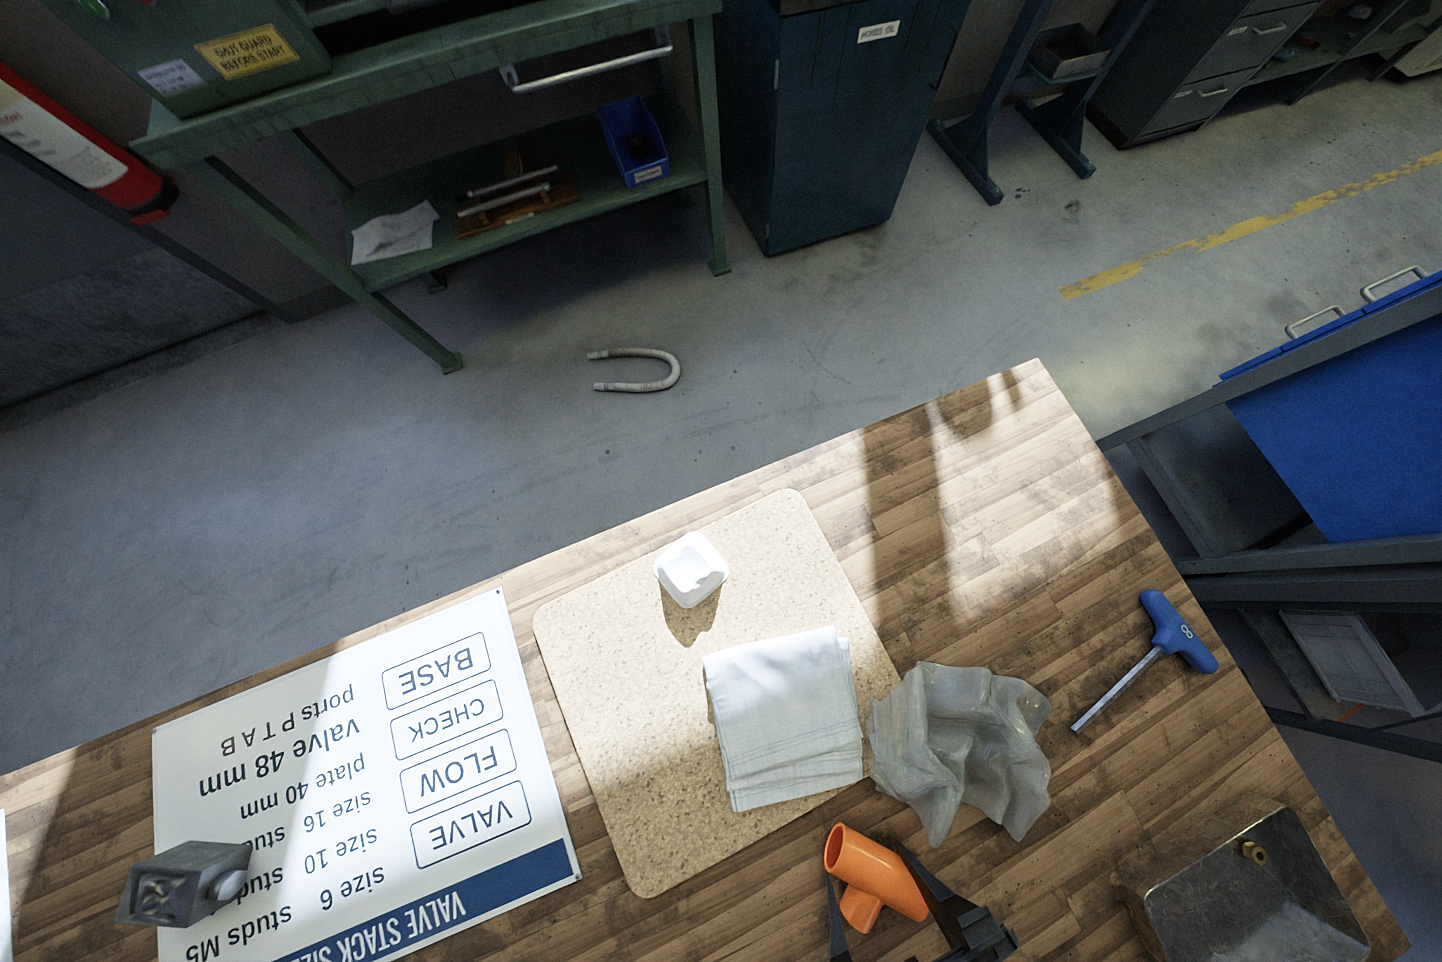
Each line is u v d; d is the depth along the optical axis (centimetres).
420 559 127.5
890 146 131.9
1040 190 176.7
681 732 38.3
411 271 109.1
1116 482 46.2
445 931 33.4
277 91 71.3
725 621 41.3
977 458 46.9
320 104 70.8
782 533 43.9
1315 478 89.0
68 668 116.1
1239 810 35.5
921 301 157.1
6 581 123.6
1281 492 116.0
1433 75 213.7
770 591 42.2
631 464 137.1
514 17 77.6
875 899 31.9
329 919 33.5
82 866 34.3
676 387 145.3
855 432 47.7
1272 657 105.6
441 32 76.3
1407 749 84.5
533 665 40.3
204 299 141.5
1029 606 42.2
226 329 152.8
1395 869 102.9
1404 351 70.4
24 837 34.8
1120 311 157.6
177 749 37.1
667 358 145.4
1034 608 42.1
